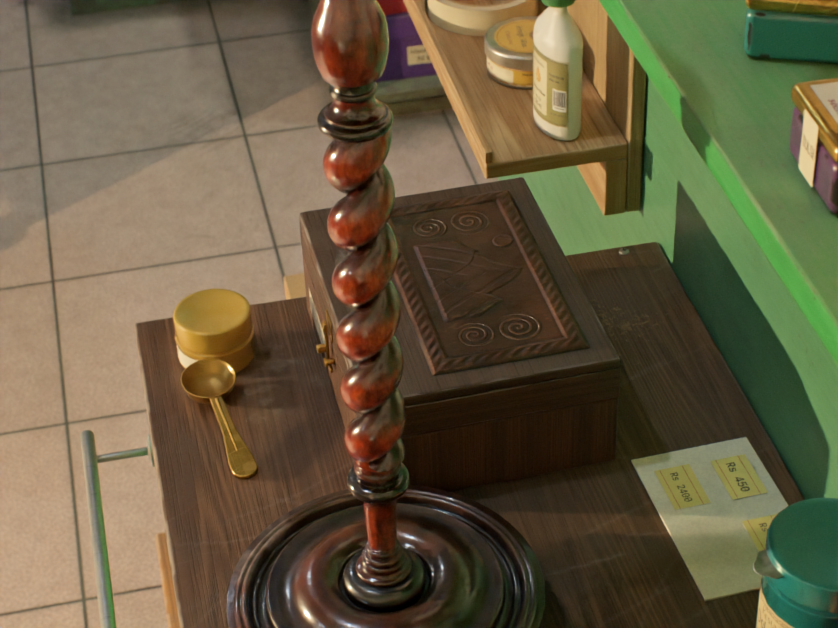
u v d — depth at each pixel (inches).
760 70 34.29
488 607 40.78
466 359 44.67
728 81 34.00
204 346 49.22
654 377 49.29
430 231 49.28
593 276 53.12
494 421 44.88
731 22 35.84
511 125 55.23
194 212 113.49
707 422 47.72
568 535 44.51
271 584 41.54
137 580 87.85
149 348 51.07
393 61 120.34
